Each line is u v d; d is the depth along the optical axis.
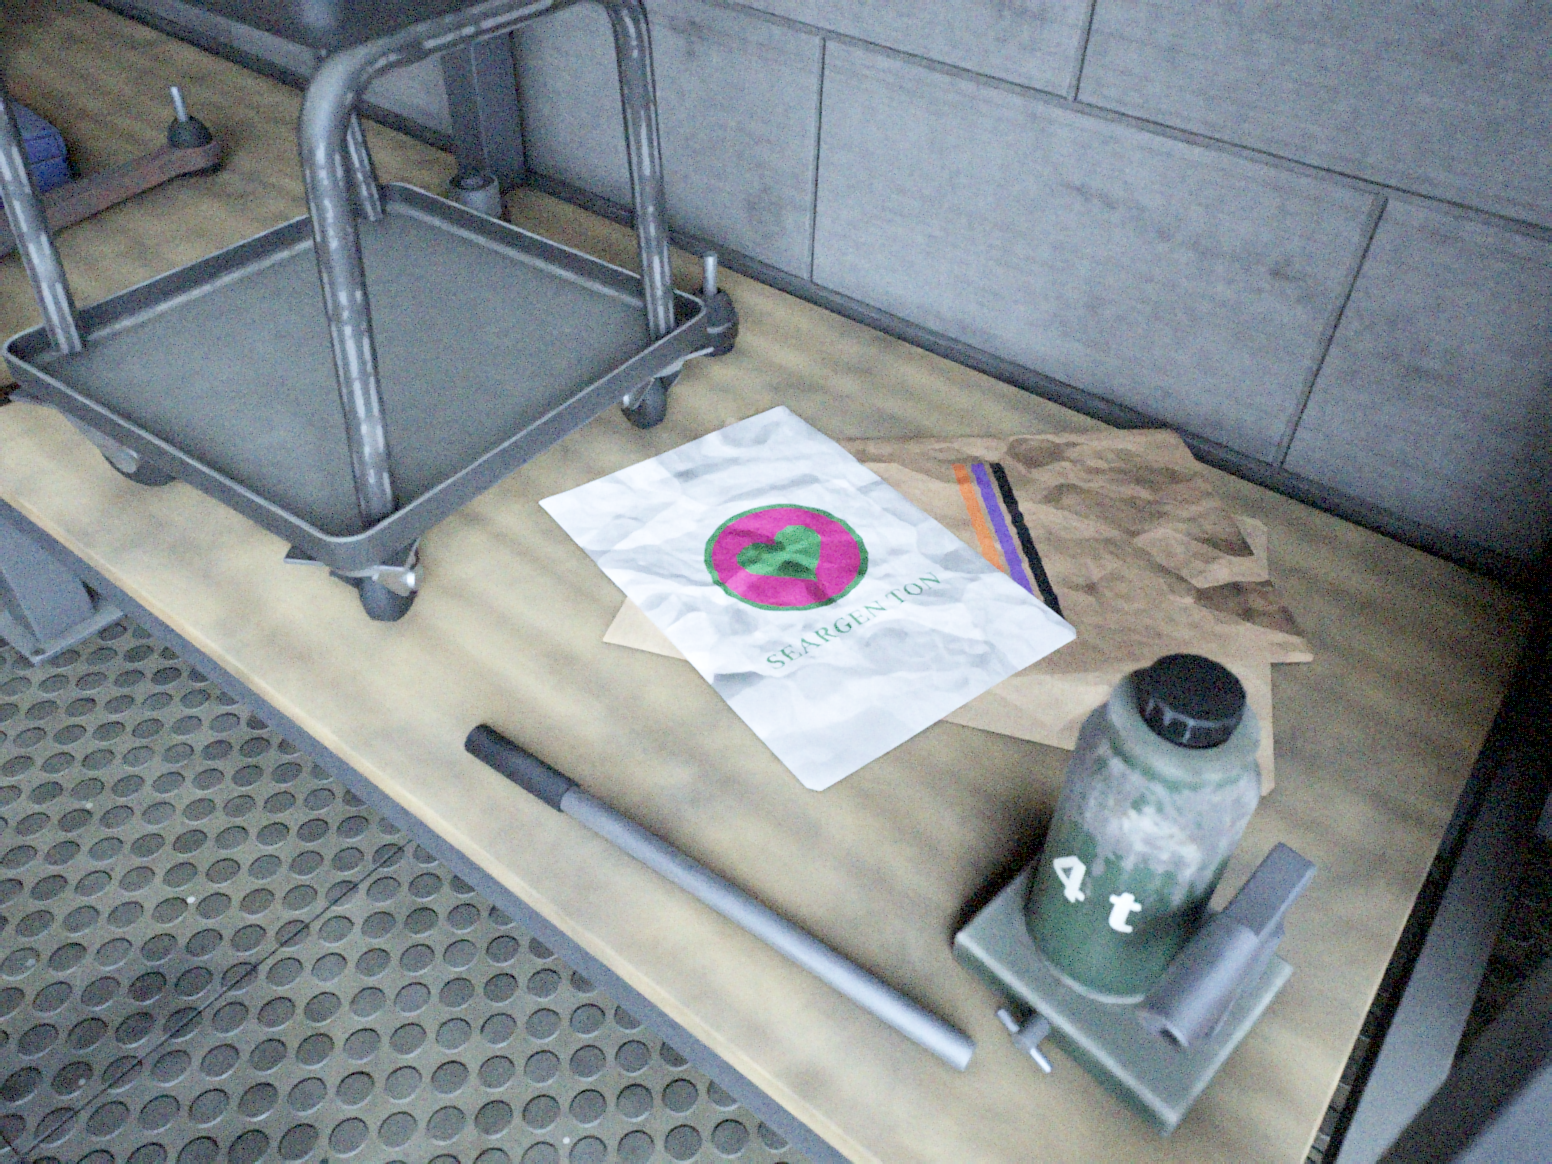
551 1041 0.807
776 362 1.024
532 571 0.816
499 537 0.842
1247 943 0.494
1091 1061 0.558
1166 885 0.507
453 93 1.192
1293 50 0.776
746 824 0.666
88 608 1.075
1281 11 0.769
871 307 1.100
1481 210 0.758
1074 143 0.898
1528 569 0.855
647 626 0.778
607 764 0.695
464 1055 0.799
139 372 0.819
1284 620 0.800
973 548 0.845
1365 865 0.661
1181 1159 0.541
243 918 0.869
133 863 0.901
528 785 0.666
